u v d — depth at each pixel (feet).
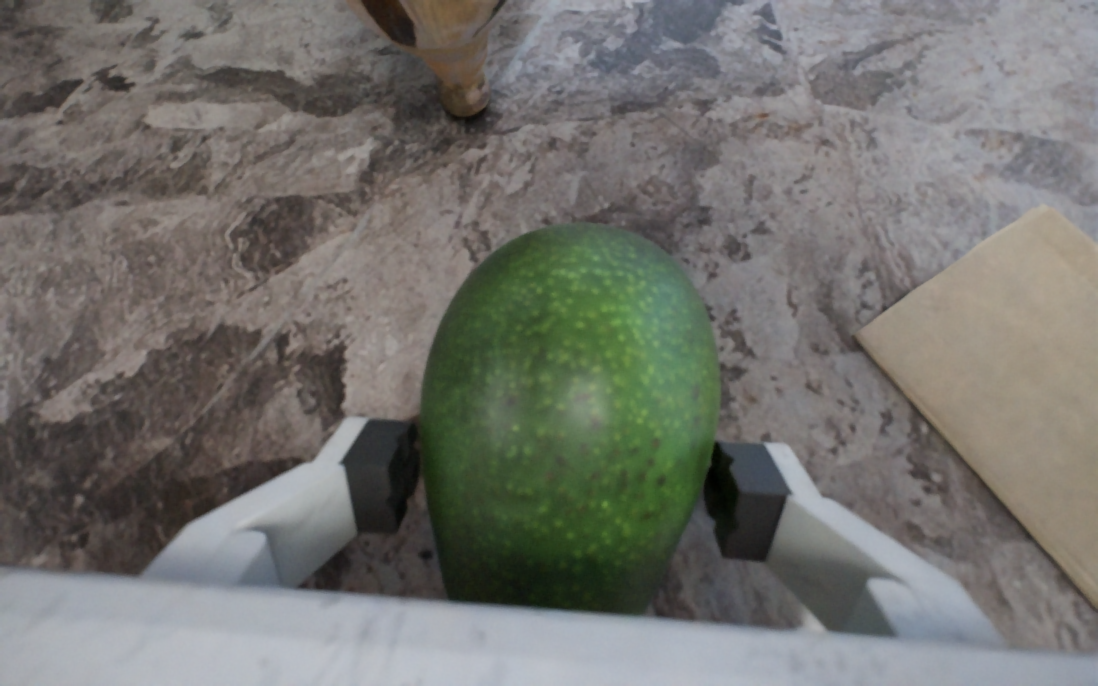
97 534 0.456
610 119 0.593
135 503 0.464
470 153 0.584
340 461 0.291
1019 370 0.468
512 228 0.548
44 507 0.466
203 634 0.166
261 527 0.250
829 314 0.501
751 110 0.590
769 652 0.167
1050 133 0.563
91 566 0.447
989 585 0.416
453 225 0.552
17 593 0.179
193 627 0.168
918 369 0.471
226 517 0.244
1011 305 0.489
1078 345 0.473
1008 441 0.446
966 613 0.208
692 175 0.562
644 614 0.418
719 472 0.317
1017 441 0.446
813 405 0.471
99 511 0.463
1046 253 0.506
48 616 0.170
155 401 0.497
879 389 0.474
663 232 0.539
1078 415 0.452
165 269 0.547
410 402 0.487
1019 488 0.433
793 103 0.591
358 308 0.523
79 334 0.525
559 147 0.582
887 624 0.204
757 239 0.532
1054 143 0.559
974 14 0.627
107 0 0.696
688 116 0.590
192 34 0.667
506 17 0.656
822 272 0.517
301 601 0.180
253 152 0.597
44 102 0.636
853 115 0.582
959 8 0.632
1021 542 0.425
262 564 0.230
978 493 0.440
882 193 0.545
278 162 0.590
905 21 0.628
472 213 0.557
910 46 0.614
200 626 0.168
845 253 0.523
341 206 0.566
